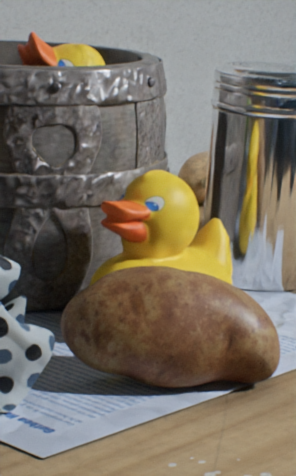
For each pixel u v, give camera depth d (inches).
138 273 26.99
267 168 33.67
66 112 30.37
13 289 31.16
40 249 30.99
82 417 25.45
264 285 34.28
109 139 31.05
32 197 30.48
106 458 23.79
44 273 31.20
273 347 27.07
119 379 27.56
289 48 55.87
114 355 26.38
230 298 26.91
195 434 25.09
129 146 31.51
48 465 23.36
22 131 30.19
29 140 30.24
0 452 23.78
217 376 27.00
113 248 31.92
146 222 29.33
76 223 31.04
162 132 33.06
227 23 52.62
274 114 33.35
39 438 24.36
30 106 30.14
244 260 34.19
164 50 50.24
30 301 31.30
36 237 30.84
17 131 30.16
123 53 34.74
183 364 26.49
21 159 30.26
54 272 31.26
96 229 31.42
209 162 34.74
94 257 31.63
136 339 26.29
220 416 26.03
